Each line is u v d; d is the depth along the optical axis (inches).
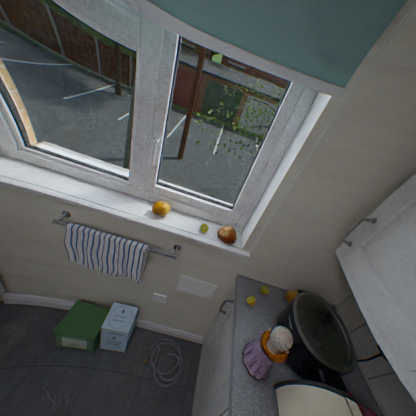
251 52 25.24
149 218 43.37
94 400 56.70
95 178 45.25
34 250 52.97
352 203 35.68
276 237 41.81
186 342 69.72
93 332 57.99
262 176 40.40
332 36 24.04
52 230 48.30
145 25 30.13
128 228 45.24
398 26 23.43
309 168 33.11
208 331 62.33
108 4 29.91
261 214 39.33
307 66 25.42
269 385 35.63
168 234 44.89
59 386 57.25
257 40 24.63
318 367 34.21
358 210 36.29
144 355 64.18
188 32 24.72
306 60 25.14
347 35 23.98
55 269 56.78
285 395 33.37
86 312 60.75
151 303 61.25
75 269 55.93
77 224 43.15
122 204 44.04
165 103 35.67
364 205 35.64
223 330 48.86
